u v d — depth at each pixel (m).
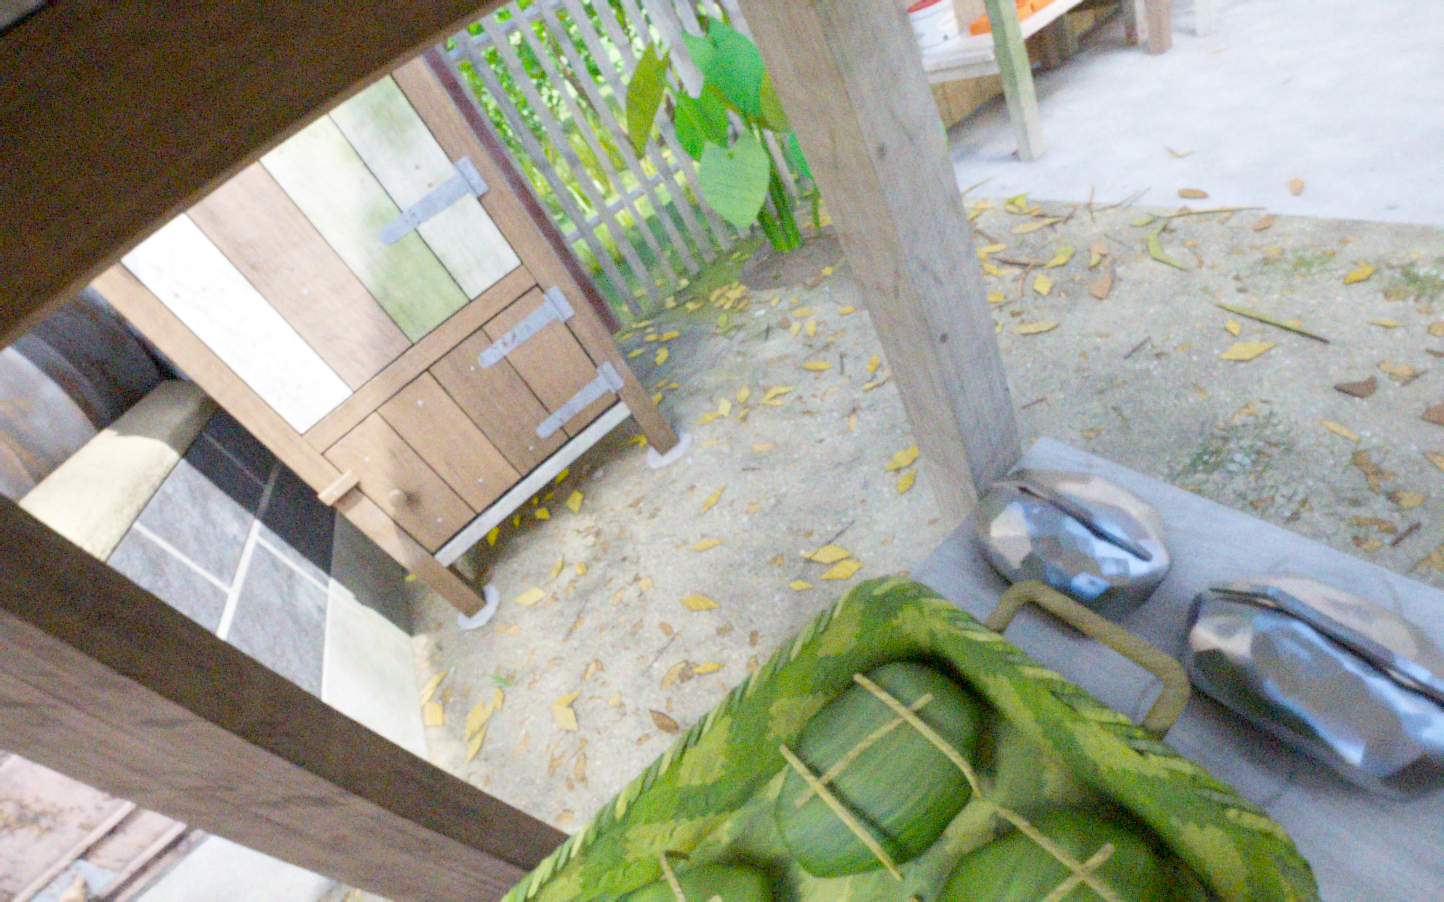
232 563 0.880
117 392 1.010
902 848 0.301
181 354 0.811
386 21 0.181
